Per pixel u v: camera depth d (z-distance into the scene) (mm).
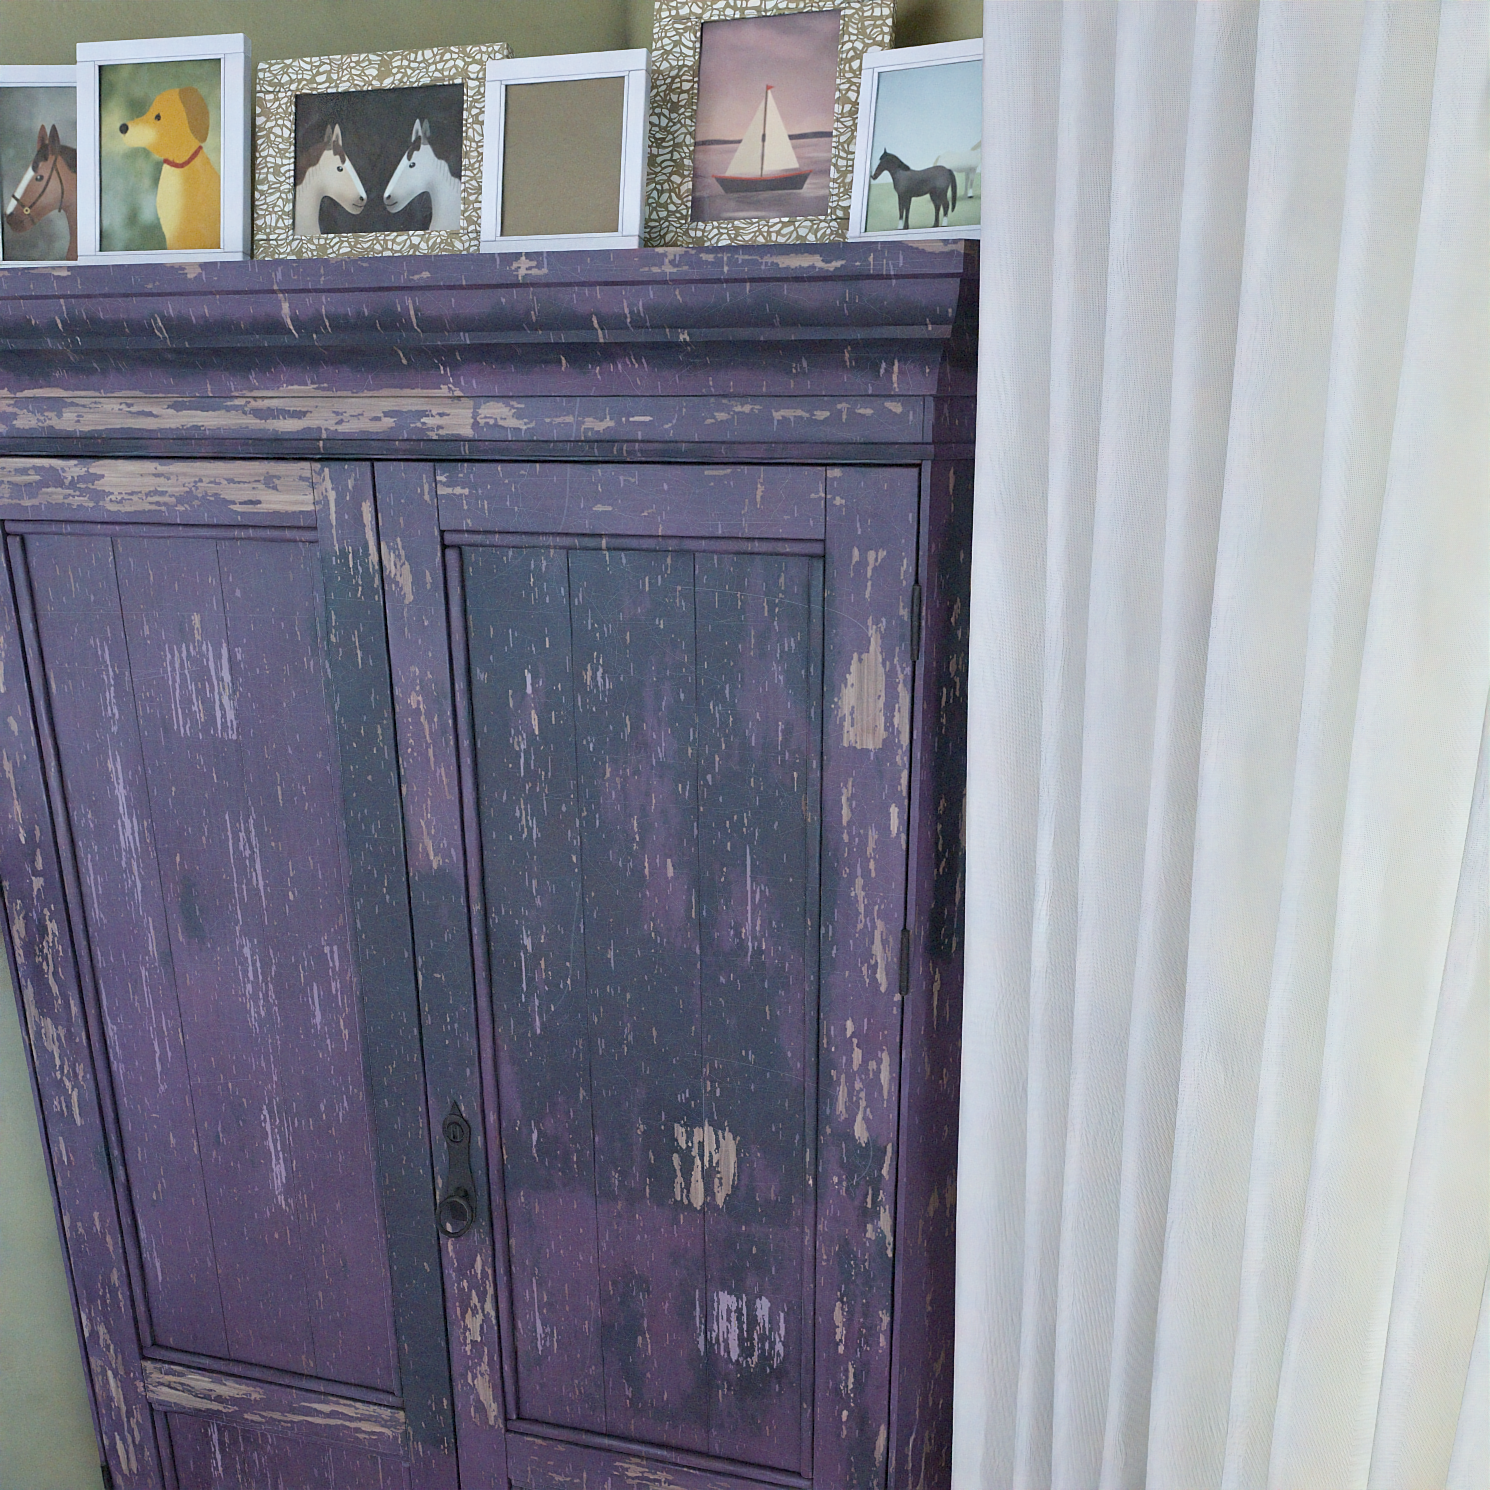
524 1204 1486
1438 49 658
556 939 1376
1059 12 923
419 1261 1532
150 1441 1738
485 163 1208
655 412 1177
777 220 1220
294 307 1174
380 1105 1480
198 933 1493
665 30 1244
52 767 1465
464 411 1221
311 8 1616
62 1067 1586
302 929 1455
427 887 1382
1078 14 865
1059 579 982
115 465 1331
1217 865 901
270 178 1304
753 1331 1457
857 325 1070
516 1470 1588
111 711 1435
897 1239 1360
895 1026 1292
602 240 1181
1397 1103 864
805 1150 1363
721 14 1226
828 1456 1464
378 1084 1473
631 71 1164
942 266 1023
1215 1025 939
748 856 1294
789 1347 1451
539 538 1243
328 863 1421
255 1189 1583
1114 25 874
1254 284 782
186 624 1380
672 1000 1363
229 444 1282
